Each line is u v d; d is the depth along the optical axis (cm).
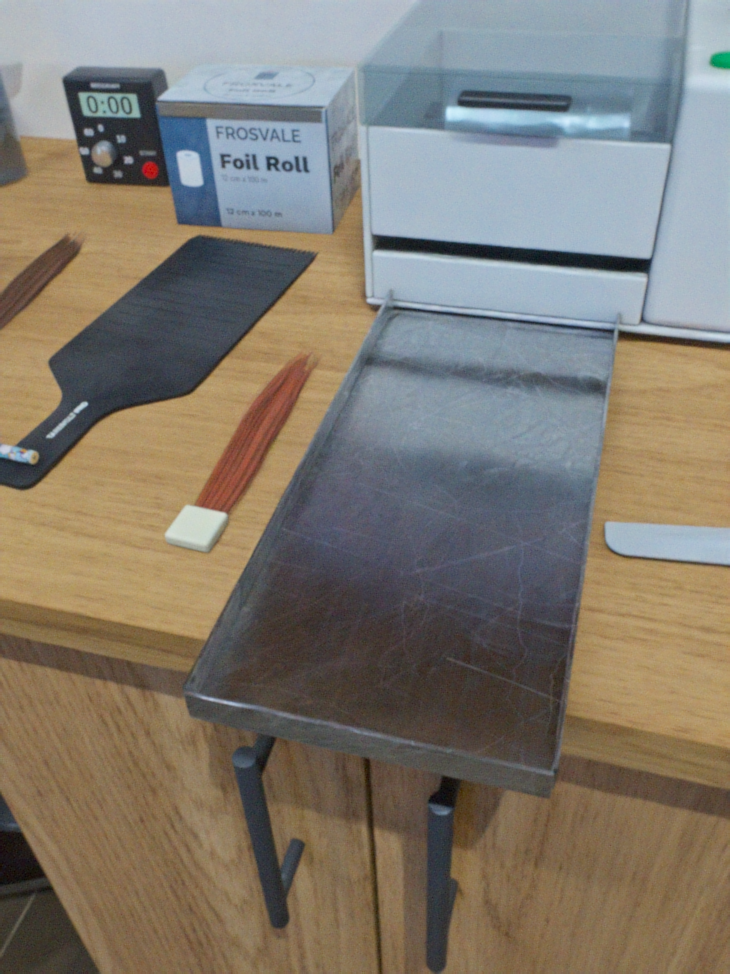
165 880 64.0
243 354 58.0
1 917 121.7
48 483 49.0
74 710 51.9
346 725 35.7
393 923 58.3
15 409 54.4
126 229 72.8
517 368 54.2
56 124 88.4
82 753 55.1
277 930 64.2
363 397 52.5
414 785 47.1
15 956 117.8
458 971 60.2
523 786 33.3
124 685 48.6
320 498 46.0
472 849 49.6
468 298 58.2
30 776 59.2
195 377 55.5
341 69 71.0
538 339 56.5
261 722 35.5
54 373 56.4
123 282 66.0
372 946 61.5
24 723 54.6
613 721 36.4
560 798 44.2
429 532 43.8
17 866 115.8
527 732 35.2
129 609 41.9
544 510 44.7
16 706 53.5
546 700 36.3
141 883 65.6
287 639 39.1
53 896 123.6
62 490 48.5
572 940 53.1
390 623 39.6
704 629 39.7
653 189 50.7
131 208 75.8
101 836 62.2
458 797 46.6
